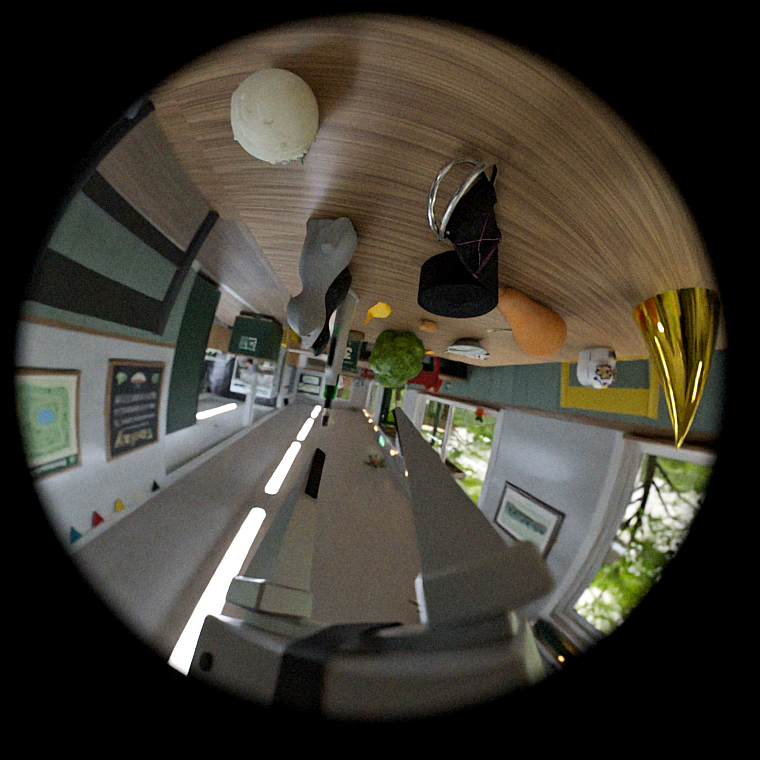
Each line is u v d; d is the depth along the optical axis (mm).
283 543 59
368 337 570
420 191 96
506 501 964
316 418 5674
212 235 1028
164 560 617
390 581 1014
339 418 6264
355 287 255
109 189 107
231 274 1668
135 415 964
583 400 526
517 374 1149
